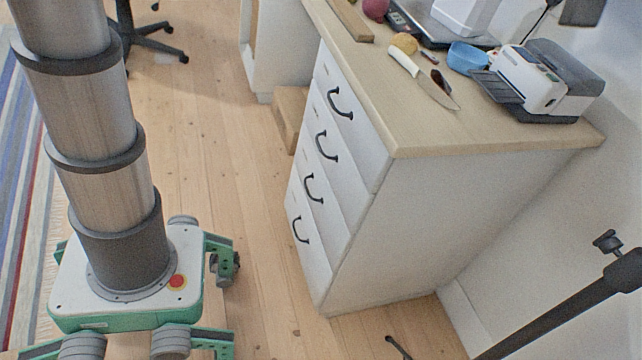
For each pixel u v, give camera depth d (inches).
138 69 80.21
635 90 32.22
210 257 50.96
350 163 33.79
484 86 31.39
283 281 54.43
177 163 64.86
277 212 62.83
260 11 66.29
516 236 45.01
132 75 78.33
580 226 37.62
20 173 55.92
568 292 39.36
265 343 47.88
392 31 39.36
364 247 37.66
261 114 79.87
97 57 18.25
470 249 47.81
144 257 29.93
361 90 29.81
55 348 31.86
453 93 33.04
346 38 35.45
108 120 20.64
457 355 53.13
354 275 42.35
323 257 42.50
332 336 50.62
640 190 32.45
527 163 34.94
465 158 30.87
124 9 76.40
